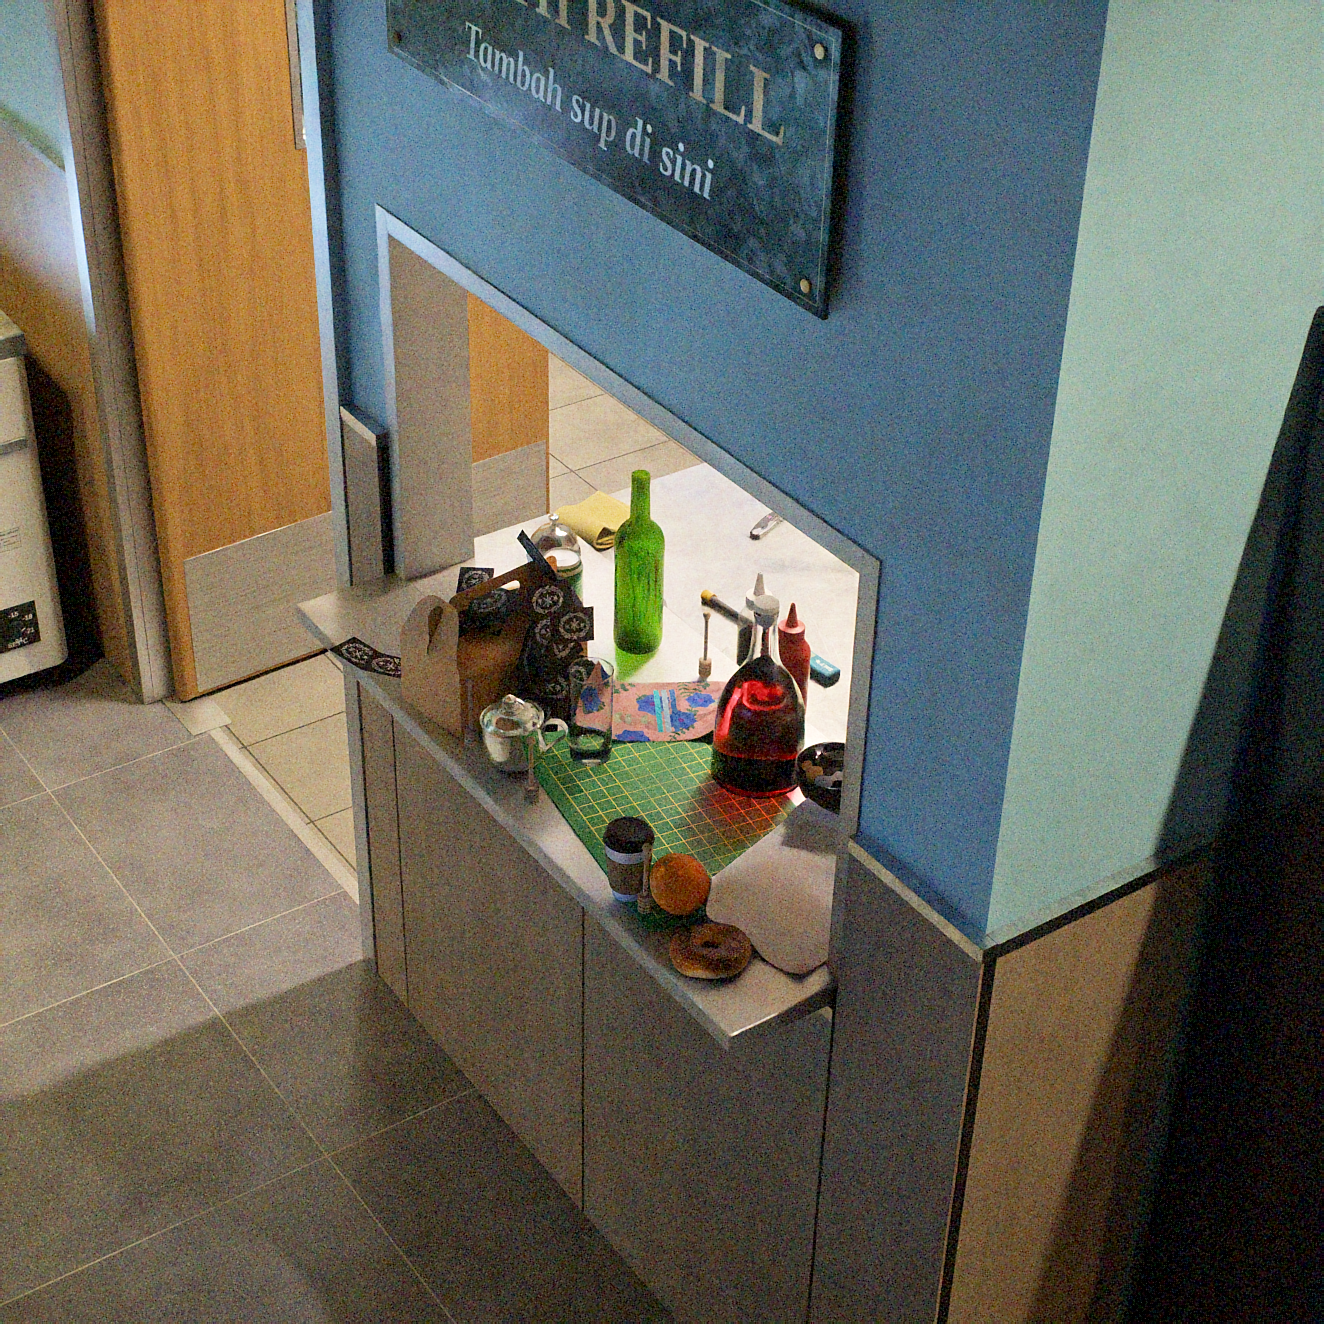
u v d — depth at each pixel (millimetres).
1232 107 2209
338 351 3608
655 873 3017
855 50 2359
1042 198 2197
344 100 3358
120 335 4552
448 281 3470
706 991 2938
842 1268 3166
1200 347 2360
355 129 3358
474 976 3944
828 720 3571
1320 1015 2785
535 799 3239
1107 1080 2951
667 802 3247
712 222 2623
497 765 3280
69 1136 3994
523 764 3271
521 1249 3809
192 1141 3990
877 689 2689
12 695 5047
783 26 2402
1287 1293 3005
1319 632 2588
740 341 2699
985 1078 2777
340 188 3461
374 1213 3866
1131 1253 3276
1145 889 2776
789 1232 3265
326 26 3323
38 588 4913
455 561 3747
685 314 2779
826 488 2647
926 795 2674
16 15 4399
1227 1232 3070
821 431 2620
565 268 2982
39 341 4847
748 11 2444
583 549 3793
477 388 5093
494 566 3746
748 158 2527
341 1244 3811
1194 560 2537
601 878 3115
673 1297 3671
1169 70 2134
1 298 4974
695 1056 3337
